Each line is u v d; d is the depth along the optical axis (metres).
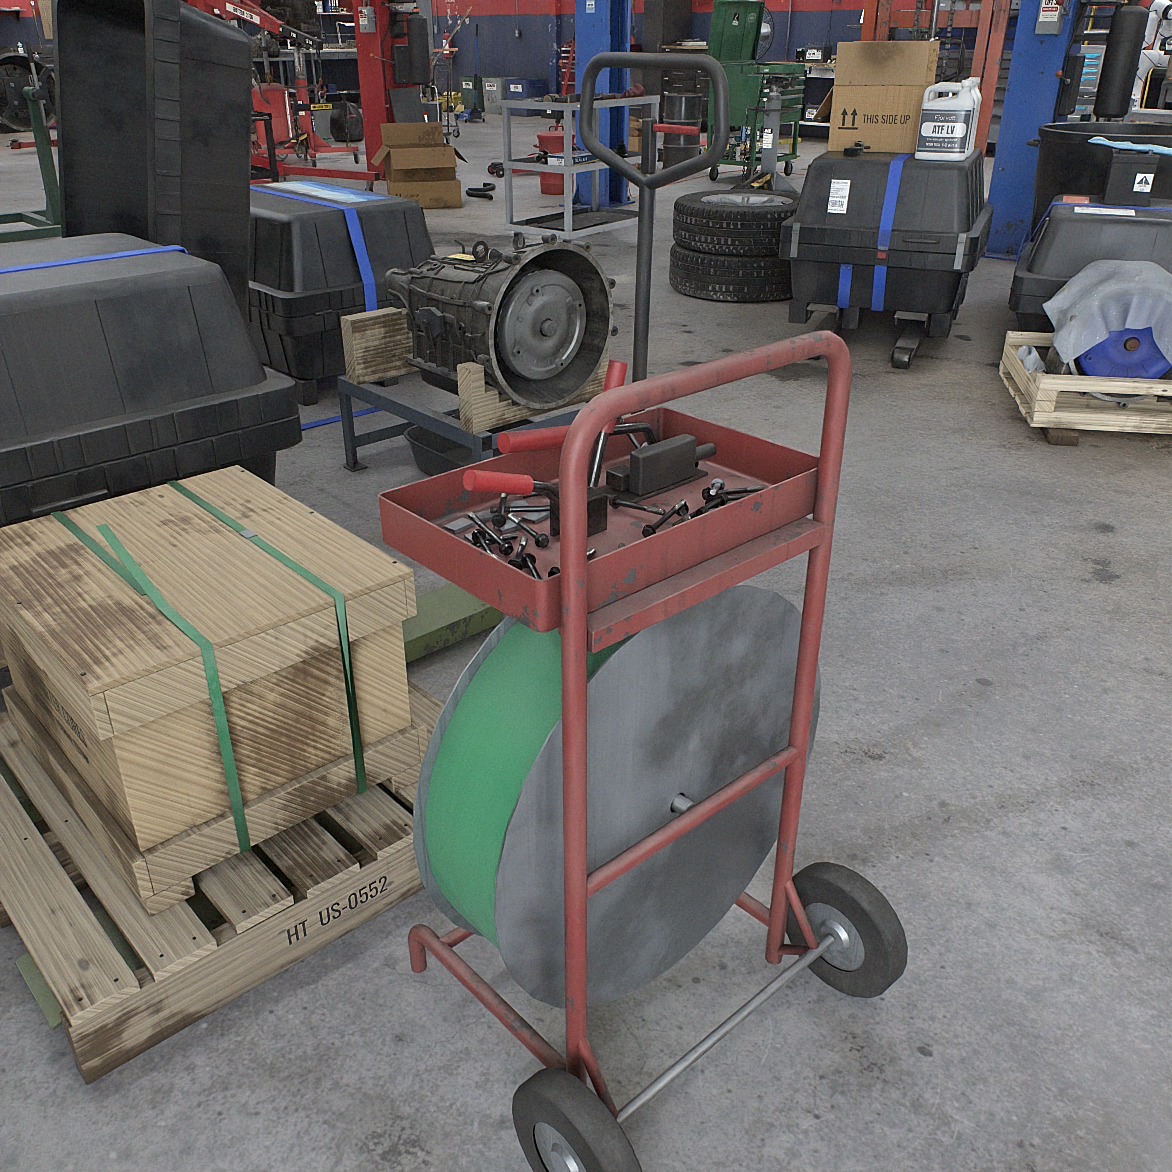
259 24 8.247
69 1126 1.395
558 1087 1.223
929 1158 1.351
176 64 2.793
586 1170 1.194
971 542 2.949
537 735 1.139
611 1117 1.195
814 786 2.010
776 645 1.354
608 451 1.409
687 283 5.549
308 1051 1.496
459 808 1.197
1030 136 6.204
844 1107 1.415
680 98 10.050
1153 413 3.623
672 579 1.126
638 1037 1.514
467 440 2.884
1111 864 1.821
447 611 2.445
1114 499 3.211
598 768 1.187
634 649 1.156
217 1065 1.476
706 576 1.132
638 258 2.156
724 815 1.415
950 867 1.816
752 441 1.347
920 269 4.338
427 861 1.282
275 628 1.516
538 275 2.789
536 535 1.191
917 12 4.803
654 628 1.167
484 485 1.086
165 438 2.191
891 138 4.524
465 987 1.594
